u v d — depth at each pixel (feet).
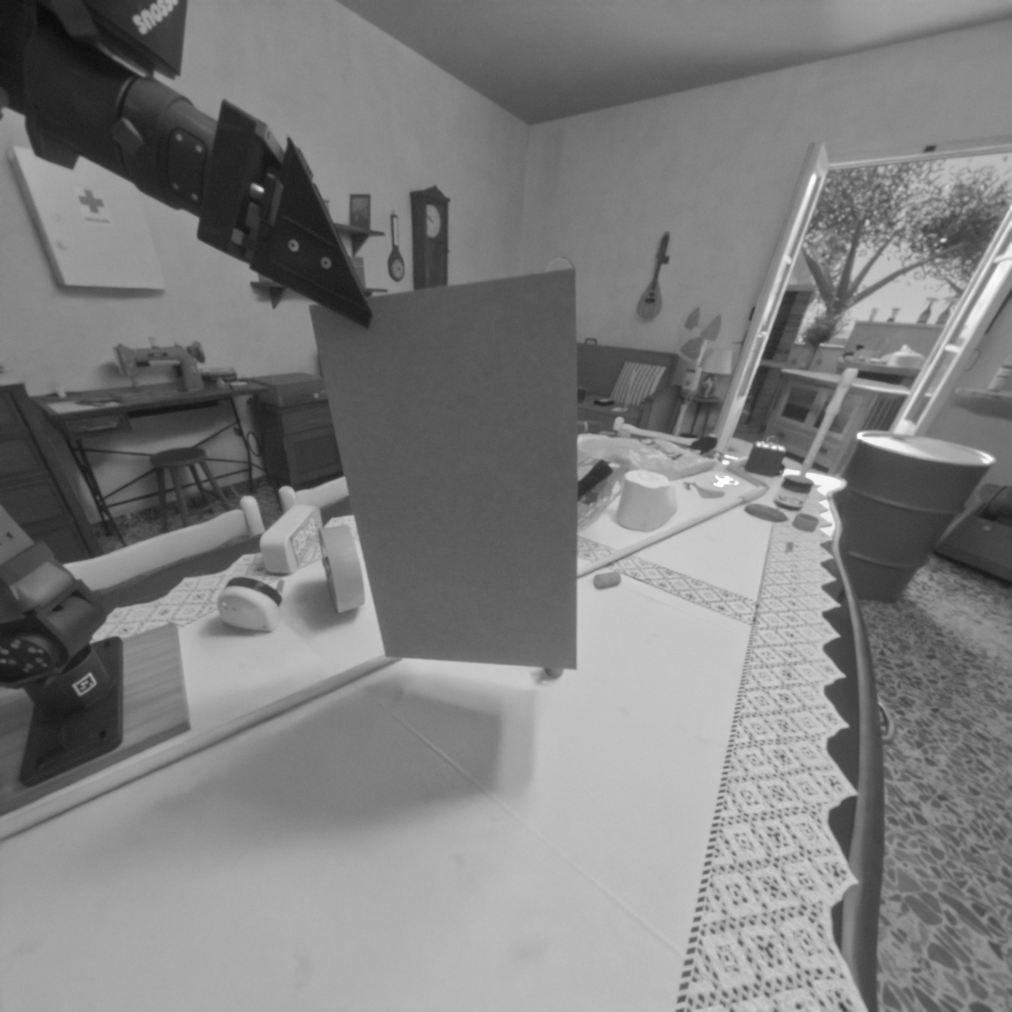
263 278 7.898
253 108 7.131
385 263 10.145
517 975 1.002
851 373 3.598
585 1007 0.961
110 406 5.842
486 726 1.583
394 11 7.761
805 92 8.887
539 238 13.491
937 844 3.608
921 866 3.457
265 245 0.845
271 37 7.009
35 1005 0.927
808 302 13.347
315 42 7.524
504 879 1.167
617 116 11.071
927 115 8.031
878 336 13.756
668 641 2.031
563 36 8.241
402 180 9.777
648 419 10.586
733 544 2.907
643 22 7.720
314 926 1.063
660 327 12.210
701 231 10.823
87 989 0.952
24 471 5.227
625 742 1.550
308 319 9.093
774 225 9.920
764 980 1.011
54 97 0.722
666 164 10.785
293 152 0.785
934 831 3.699
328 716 1.591
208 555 2.510
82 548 5.942
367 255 9.700
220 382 7.191
